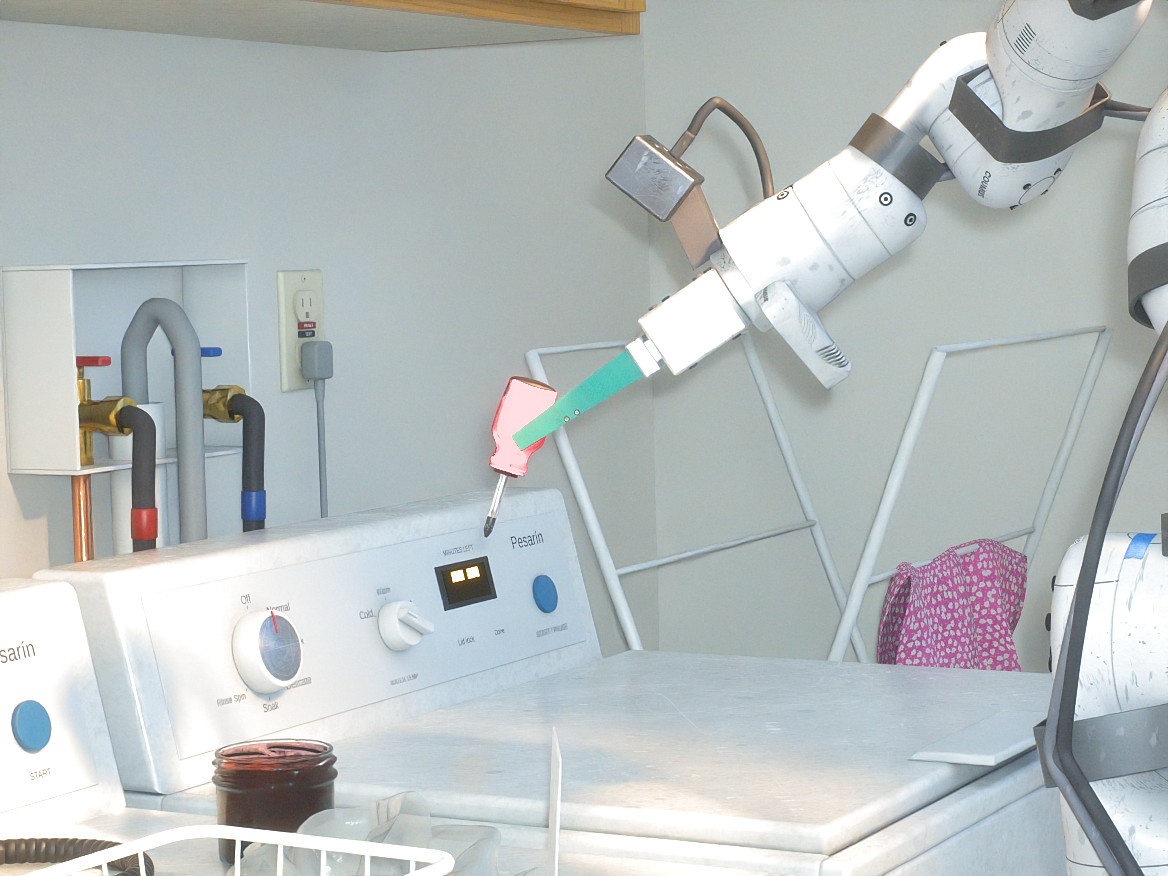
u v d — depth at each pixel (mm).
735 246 1606
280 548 2187
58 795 1897
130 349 2268
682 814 1810
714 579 3167
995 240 2964
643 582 3173
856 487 3068
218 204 2446
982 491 2993
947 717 2136
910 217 1592
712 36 3114
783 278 1596
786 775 1926
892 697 2235
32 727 1883
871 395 3050
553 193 2977
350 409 2635
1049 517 2957
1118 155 2888
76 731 1928
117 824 1899
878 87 3018
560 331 2994
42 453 2181
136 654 2005
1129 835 1208
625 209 3124
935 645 2638
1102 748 1207
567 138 3003
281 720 2133
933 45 2982
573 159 3016
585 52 3037
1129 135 2880
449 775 1960
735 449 3140
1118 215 2893
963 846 1893
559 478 2996
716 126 3120
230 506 2467
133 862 1707
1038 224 2938
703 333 1592
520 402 1649
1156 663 1196
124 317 2325
